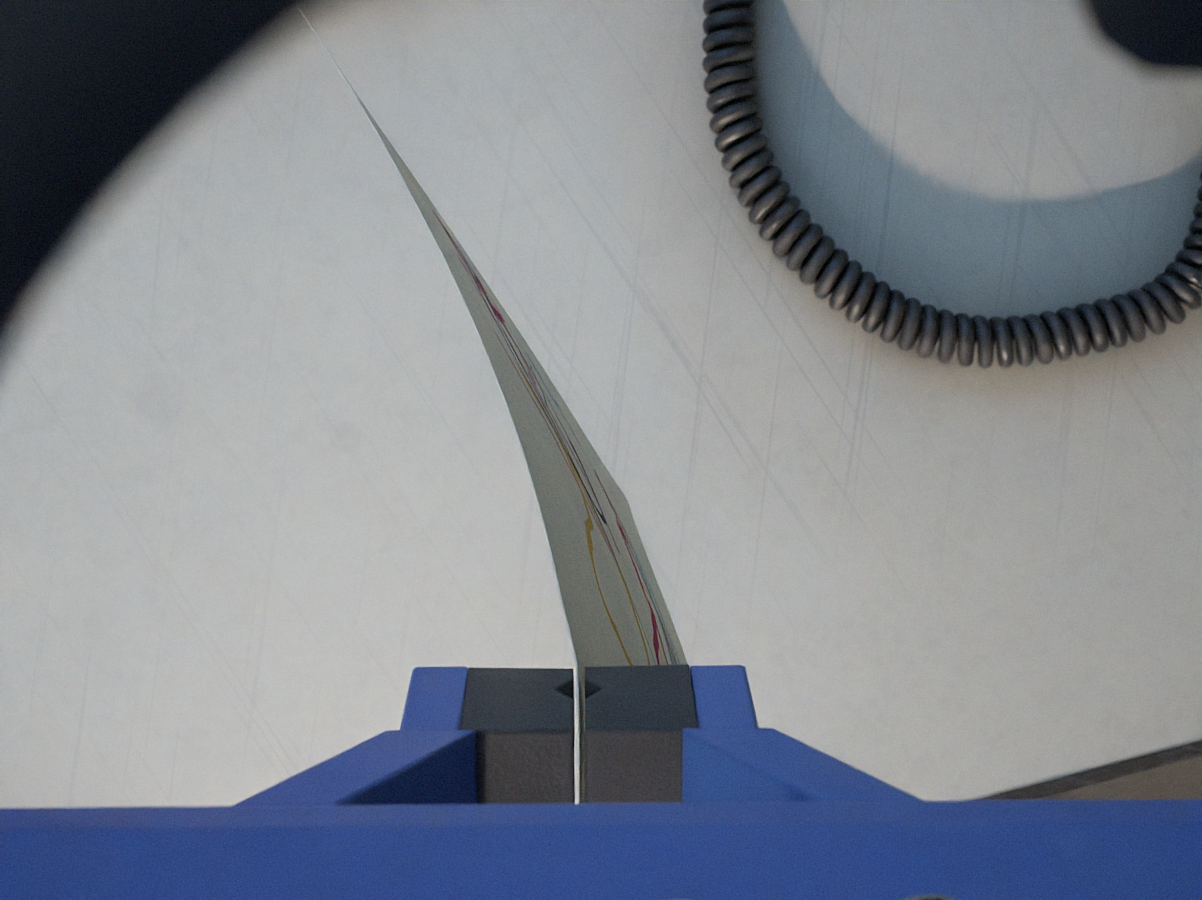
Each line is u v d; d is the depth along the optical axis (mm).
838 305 474
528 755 168
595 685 177
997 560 484
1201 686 486
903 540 484
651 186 482
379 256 480
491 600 481
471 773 167
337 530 480
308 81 480
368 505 480
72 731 477
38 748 477
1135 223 486
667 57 483
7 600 477
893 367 484
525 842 128
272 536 479
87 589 478
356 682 480
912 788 483
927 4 485
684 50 483
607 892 122
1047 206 485
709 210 483
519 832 129
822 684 483
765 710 482
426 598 480
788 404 483
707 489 482
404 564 480
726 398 483
